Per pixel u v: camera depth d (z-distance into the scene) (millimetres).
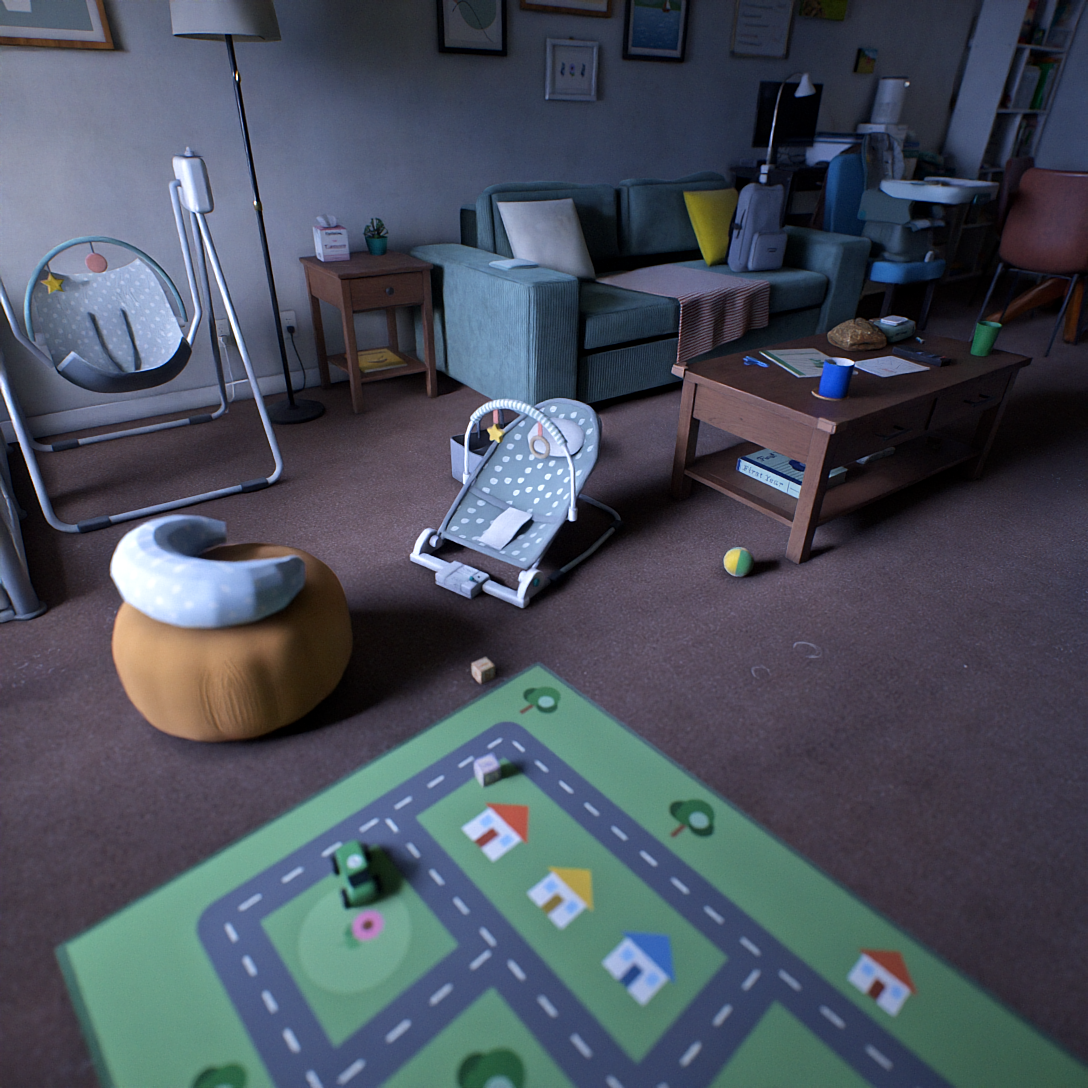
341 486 2503
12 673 1661
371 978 1086
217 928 1149
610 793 1387
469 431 2080
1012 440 2948
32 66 2371
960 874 1255
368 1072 980
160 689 1344
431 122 3191
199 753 1464
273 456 2709
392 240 3318
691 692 1639
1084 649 1793
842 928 1163
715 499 2460
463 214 3374
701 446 2849
